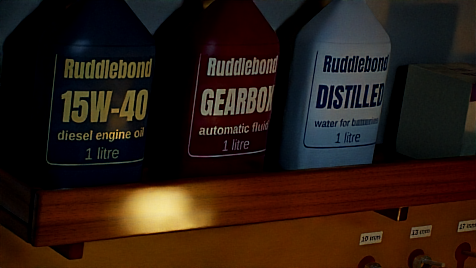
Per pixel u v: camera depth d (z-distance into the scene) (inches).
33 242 45.79
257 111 53.40
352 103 56.24
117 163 49.96
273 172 51.41
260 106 53.45
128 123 49.73
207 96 51.66
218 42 51.26
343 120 56.23
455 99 59.90
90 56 48.01
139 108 49.88
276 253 62.04
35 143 49.04
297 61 55.62
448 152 60.44
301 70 55.44
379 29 56.43
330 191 53.29
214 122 52.13
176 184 48.59
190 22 52.20
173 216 48.92
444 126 60.52
